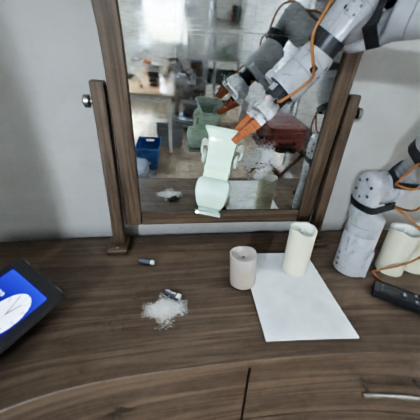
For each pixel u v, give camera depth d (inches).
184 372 23.19
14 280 26.98
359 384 28.62
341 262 34.35
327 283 32.93
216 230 41.07
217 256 35.71
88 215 36.77
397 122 37.12
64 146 32.22
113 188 32.09
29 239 37.18
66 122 31.06
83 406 23.45
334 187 40.53
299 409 29.36
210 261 34.75
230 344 25.11
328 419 30.83
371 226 30.78
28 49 27.90
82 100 27.44
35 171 33.12
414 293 31.42
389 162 39.88
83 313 27.03
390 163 39.98
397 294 31.11
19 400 21.38
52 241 36.35
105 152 30.02
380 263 35.43
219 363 23.59
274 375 26.10
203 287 30.82
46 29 27.38
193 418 27.20
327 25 21.81
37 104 29.94
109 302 28.29
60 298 24.80
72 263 32.95
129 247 36.18
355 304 30.46
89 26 27.54
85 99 27.41
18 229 36.30
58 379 22.16
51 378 22.25
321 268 35.22
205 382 24.98
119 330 25.63
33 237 37.13
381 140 38.02
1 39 27.53
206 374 24.47
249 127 22.79
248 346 25.08
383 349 26.20
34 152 32.11
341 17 21.22
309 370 26.52
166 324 26.44
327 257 37.30
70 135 31.75
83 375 22.33
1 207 34.65
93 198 35.73
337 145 33.82
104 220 37.47
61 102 30.10
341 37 21.44
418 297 30.94
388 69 33.73
